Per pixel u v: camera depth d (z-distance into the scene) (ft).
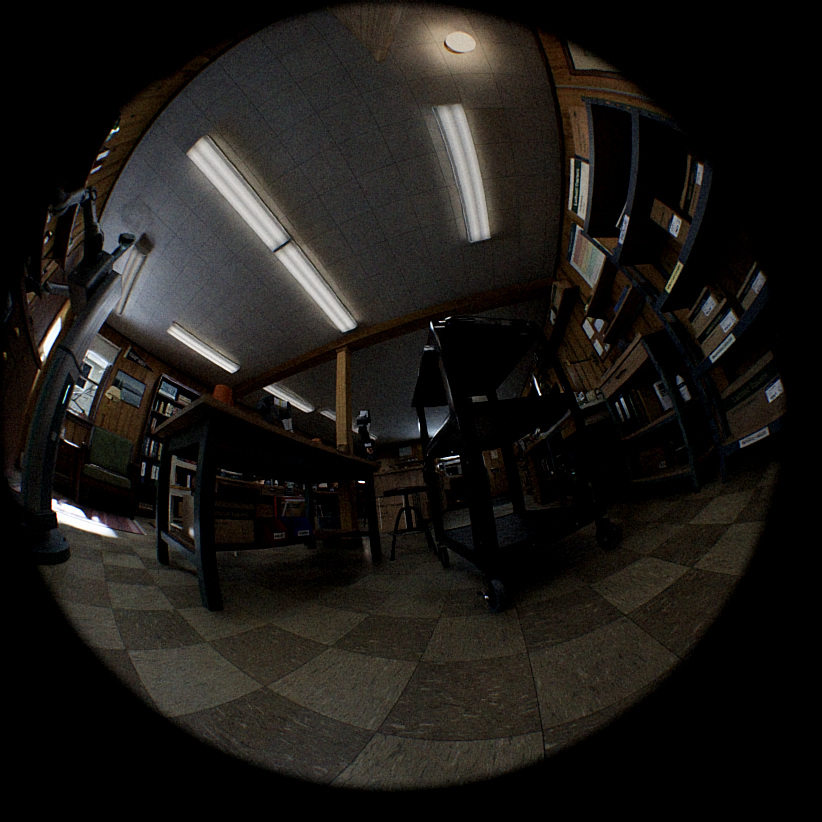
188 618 0.763
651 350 1.924
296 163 2.965
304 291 6.494
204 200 2.894
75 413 2.566
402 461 22.998
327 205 4.155
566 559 1.832
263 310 6.808
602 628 0.450
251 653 0.681
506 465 4.161
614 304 3.738
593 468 1.985
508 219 4.634
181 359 7.844
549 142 2.181
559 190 3.412
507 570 2.249
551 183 3.294
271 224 4.084
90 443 2.860
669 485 1.819
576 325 6.083
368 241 5.292
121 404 4.998
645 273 2.232
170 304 5.205
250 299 6.254
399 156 3.188
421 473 10.510
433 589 2.211
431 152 3.088
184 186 2.248
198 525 1.512
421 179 3.757
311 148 2.711
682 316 1.595
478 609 1.452
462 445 2.148
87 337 1.009
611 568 1.070
